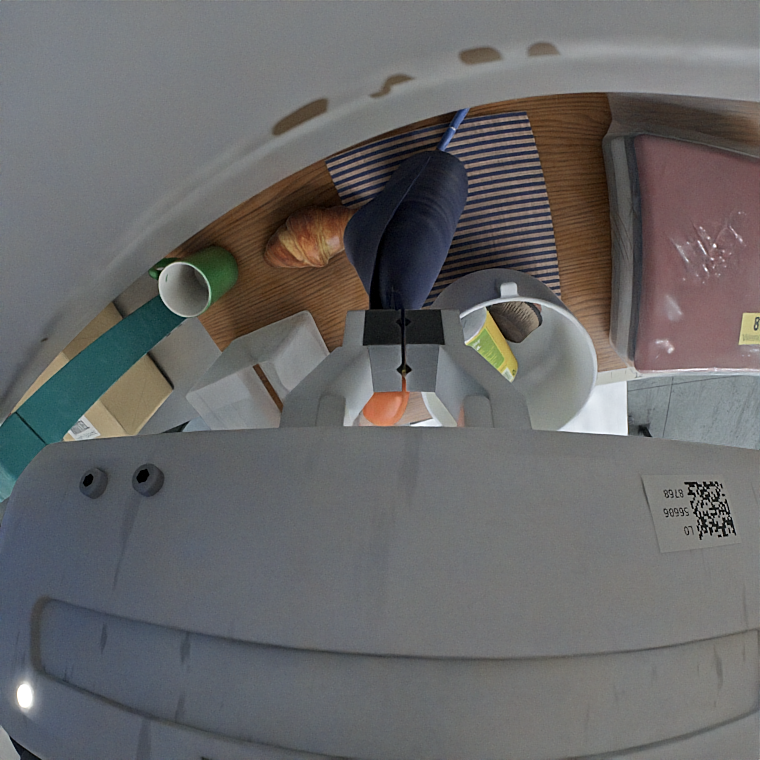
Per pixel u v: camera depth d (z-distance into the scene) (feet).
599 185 0.871
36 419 1.106
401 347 0.273
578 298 1.269
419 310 0.281
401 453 0.189
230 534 0.184
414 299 0.330
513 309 1.144
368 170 1.058
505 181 0.983
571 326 1.131
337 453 0.194
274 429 0.213
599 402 1.978
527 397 1.501
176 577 0.178
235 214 1.259
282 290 1.529
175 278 1.349
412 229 0.400
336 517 0.179
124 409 2.069
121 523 0.198
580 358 1.151
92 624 0.182
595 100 0.591
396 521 0.174
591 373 1.072
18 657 0.169
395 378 0.302
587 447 0.176
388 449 0.191
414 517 0.173
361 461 0.190
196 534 0.187
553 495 0.167
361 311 0.289
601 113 0.626
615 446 0.174
